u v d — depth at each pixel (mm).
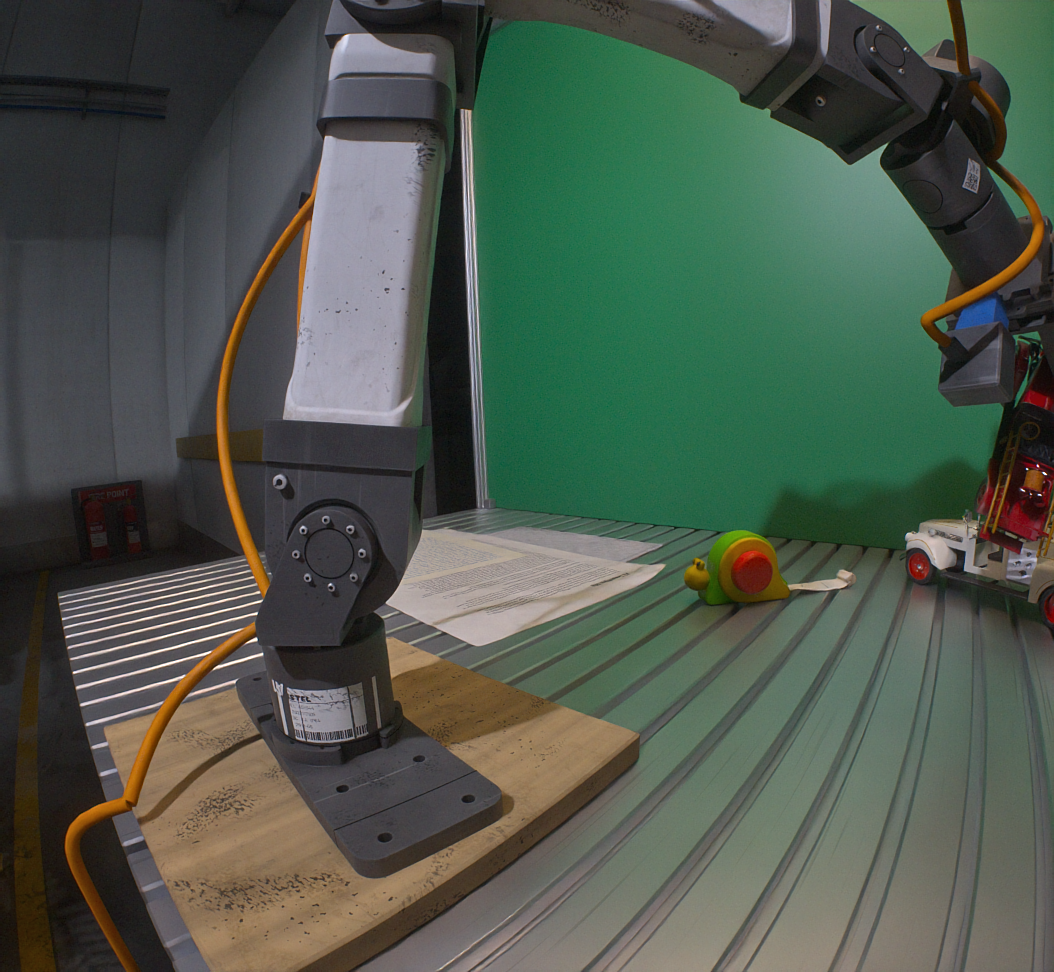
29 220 3206
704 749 292
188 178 3390
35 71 2907
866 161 577
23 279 3262
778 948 146
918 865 166
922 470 601
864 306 623
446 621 505
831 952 138
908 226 560
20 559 3442
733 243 733
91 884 178
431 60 201
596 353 929
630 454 911
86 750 1353
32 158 3104
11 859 840
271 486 221
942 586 514
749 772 255
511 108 969
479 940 167
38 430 3505
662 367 847
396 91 203
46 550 3598
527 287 1011
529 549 763
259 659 424
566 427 995
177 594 605
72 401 3685
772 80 235
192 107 3983
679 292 806
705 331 788
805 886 172
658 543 768
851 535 678
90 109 3291
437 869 185
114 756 243
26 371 3387
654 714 325
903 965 123
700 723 309
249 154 2374
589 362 941
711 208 745
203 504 3547
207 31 3888
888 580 523
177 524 4398
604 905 181
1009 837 161
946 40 220
